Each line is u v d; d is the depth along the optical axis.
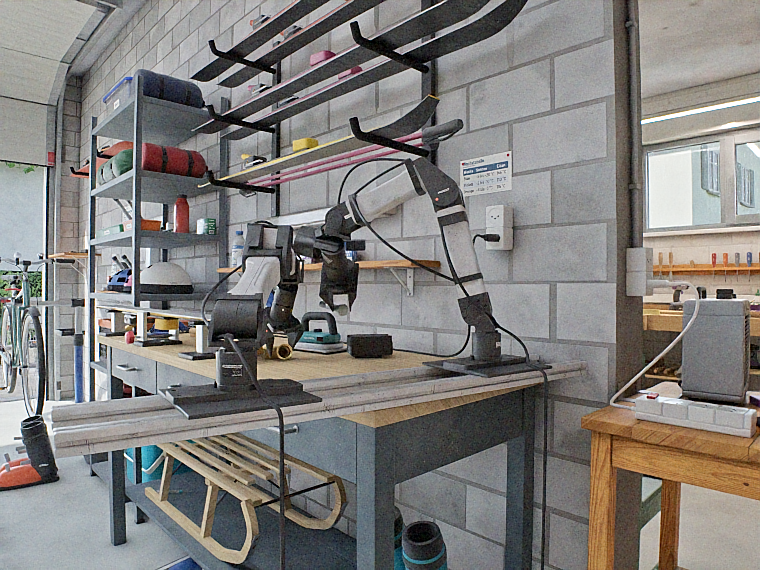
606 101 1.164
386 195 1.131
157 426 0.639
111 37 3.942
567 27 1.231
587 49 1.194
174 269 2.398
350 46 1.833
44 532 2.082
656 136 3.839
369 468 0.885
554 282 1.262
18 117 4.297
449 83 1.501
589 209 1.195
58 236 4.498
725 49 3.030
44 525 2.145
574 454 1.219
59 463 2.917
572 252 1.226
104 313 4.059
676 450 0.905
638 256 1.172
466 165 1.455
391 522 0.902
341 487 1.614
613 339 1.153
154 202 2.954
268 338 1.331
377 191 1.137
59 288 4.506
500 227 1.323
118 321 2.013
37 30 3.556
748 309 1.159
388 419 0.853
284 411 0.738
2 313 3.771
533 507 1.297
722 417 0.882
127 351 1.744
